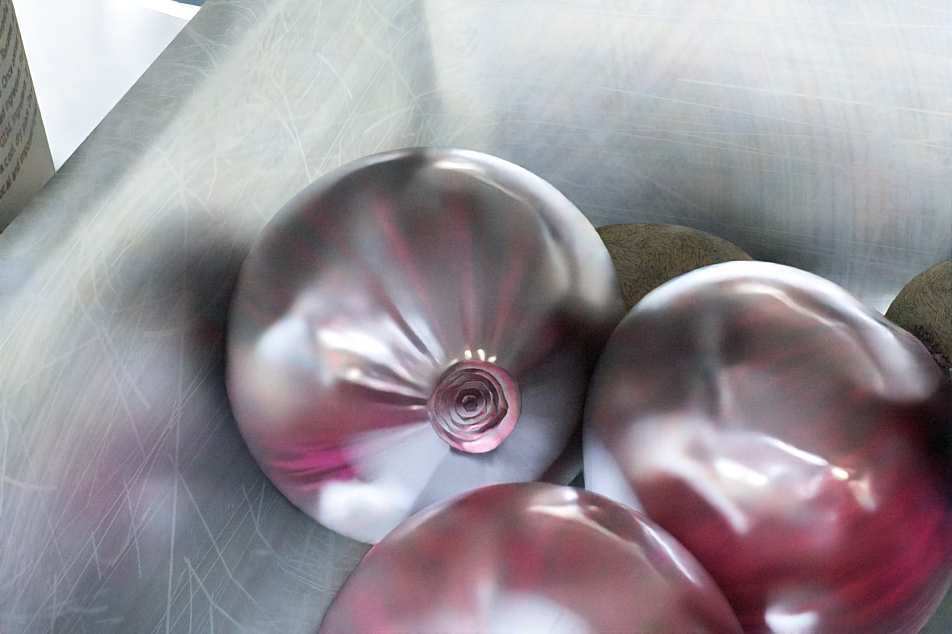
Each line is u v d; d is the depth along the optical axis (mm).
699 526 406
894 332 425
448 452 435
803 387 404
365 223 436
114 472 434
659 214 542
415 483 439
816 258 532
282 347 437
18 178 503
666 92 524
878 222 521
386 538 400
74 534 423
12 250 417
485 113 541
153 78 456
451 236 435
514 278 436
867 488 401
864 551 403
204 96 455
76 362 420
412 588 384
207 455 463
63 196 428
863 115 508
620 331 433
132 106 449
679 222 541
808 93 510
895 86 501
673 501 409
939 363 431
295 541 492
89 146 440
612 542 386
